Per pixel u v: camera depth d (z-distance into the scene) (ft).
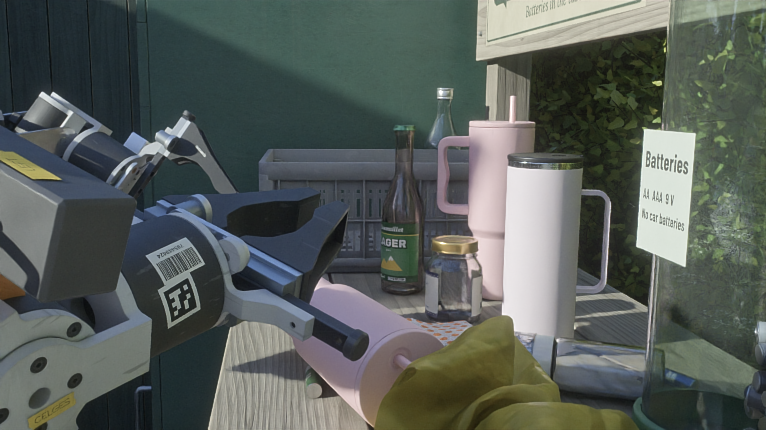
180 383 5.263
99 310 0.943
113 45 7.502
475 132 3.136
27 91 7.455
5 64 7.393
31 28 7.367
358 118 5.138
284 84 5.034
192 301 1.000
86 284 0.683
